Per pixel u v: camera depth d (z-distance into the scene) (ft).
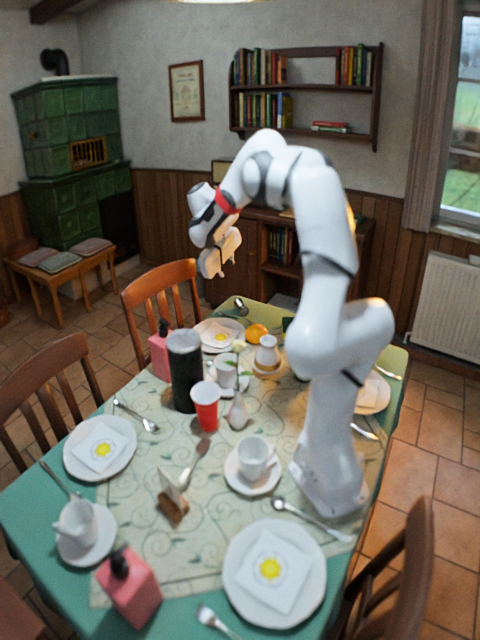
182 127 9.457
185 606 1.883
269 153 2.149
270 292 9.318
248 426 3.115
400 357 3.817
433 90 5.458
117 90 10.214
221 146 9.022
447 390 6.824
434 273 6.743
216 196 2.886
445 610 3.487
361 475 2.383
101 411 3.295
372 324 2.086
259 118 7.623
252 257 8.296
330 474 2.357
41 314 10.071
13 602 1.922
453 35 4.817
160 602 1.880
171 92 9.066
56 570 2.018
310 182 2.002
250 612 1.798
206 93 8.578
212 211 3.018
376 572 2.290
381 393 3.298
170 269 4.830
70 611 1.809
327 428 2.361
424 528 1.720
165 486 2.398
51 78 8.256
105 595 1.911
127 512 2.422
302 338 1.991
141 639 1.710
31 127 9.029
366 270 7.805
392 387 3.424
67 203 9.543
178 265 4.904
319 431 2.410
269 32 6.988
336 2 5.932
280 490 2.562
